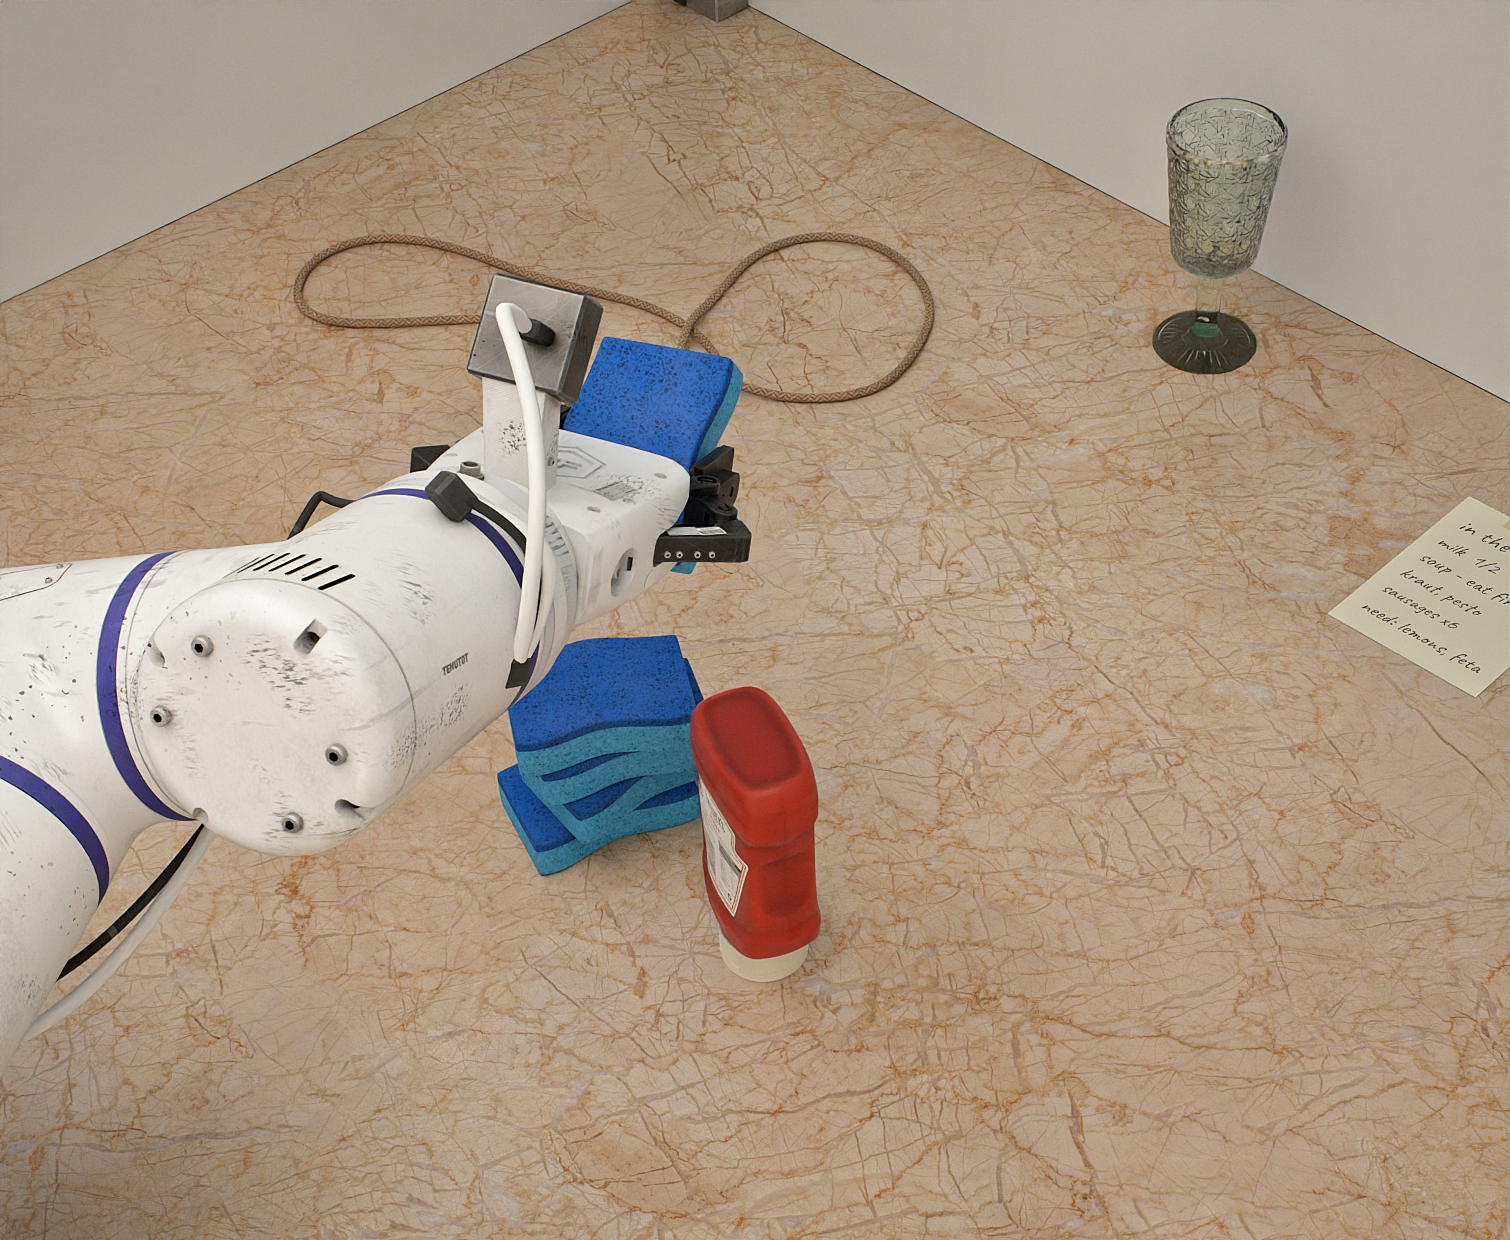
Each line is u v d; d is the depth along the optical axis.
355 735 0.818
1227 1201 1.203
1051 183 1.854
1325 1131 1.231
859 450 1.633
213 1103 1.267
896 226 1.820
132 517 1.608
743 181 1.871
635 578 1.022
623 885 1.363
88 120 1.762
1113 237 1.800
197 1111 1.263
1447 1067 1.256
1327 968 1.305
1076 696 1.458
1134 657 1.480
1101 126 1.808
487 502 0.906
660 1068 1.272
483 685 0.887
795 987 1.307
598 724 1.308
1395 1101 1.242
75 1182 1.235
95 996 1.320
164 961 1.336
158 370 1.723
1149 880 1.353
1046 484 1.600
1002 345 1.710
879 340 1.720
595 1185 1.222
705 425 1.117
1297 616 1.501
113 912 1.363
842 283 1.771
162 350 1.740
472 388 1.696
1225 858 1.362
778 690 1.471
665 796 1.375
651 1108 1.254
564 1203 1.215
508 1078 1.271
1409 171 1.609
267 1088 1.272
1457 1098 1.243
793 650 1.495
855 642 1.499
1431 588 1.514
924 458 1.624
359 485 1.624
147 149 1.809
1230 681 1.463
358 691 0.815
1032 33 1.815
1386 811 1.384
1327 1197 1.203
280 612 0.816
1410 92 1.576
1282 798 1.393
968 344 1.713
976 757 1.425
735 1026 1.290
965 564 1.547
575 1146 1.239
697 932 1.337
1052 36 1.801
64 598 0.884
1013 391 1.672
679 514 1.049
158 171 1.825
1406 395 1.653
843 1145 1.234
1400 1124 1.232
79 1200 1.227
